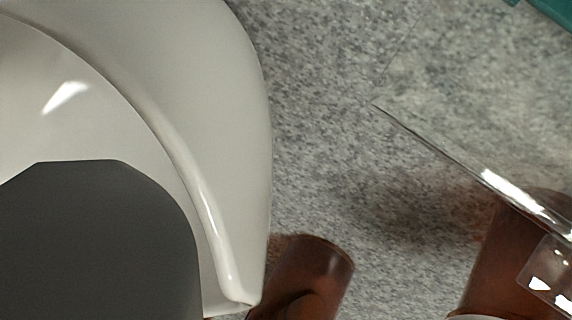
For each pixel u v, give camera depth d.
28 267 0.070
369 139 0.266
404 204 0.284
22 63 0.268
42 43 0.267
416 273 0.314
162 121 0.171
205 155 0.178
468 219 0.275
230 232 0.179
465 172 0.258
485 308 0.312
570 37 0.204
